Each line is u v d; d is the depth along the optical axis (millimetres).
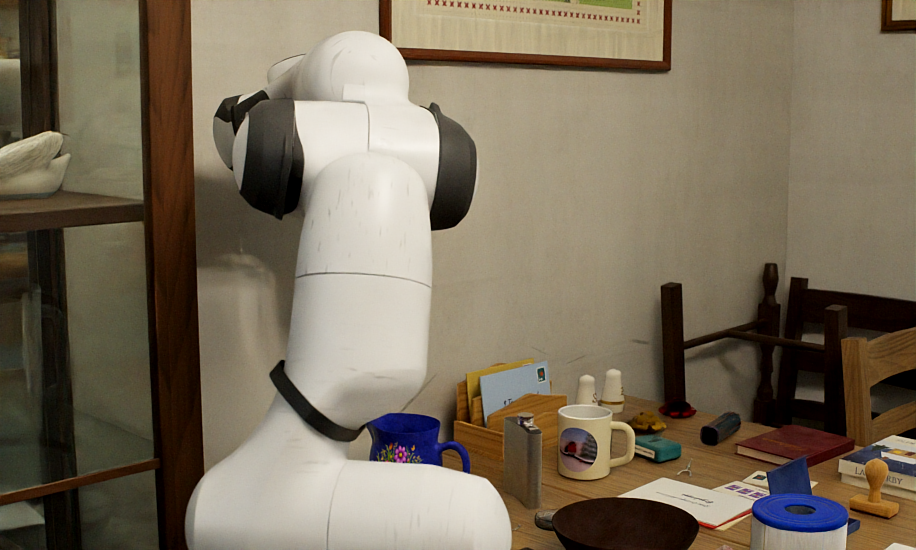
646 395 2297
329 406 853
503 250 1946
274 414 869
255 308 1592
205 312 1534
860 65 2466
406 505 832
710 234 2404
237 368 1581
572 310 2097
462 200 1002
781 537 1226
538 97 1969
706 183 2372
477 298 1913
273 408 876
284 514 838
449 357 1880
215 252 1535
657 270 2278
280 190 942
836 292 2521
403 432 1590
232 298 1563
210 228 1525
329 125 965
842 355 1914
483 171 1891
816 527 1213
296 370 869
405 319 875
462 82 1834
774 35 2510
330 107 984
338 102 999
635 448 1787
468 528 826
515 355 1997
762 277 2523
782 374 2587
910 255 2431
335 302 863
